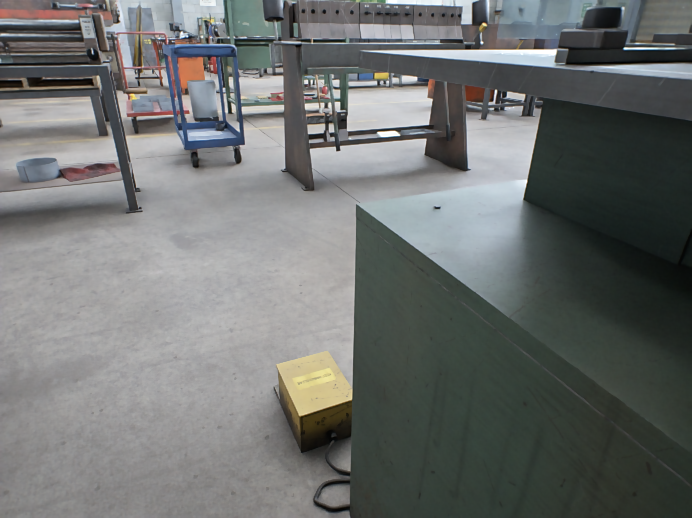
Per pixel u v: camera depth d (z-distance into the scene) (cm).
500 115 597.5
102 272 198.7
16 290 184.3
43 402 129.0
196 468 110.0
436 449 55.5
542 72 32.5
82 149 403.5
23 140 433.9
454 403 49.7
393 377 63.4
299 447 114.8
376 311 64.8
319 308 174.5
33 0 718.7
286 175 336.5
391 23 302.0
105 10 761.2
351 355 149.2
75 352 149.2
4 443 116.1
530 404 38.5
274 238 233.4
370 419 75.0
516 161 380.7
